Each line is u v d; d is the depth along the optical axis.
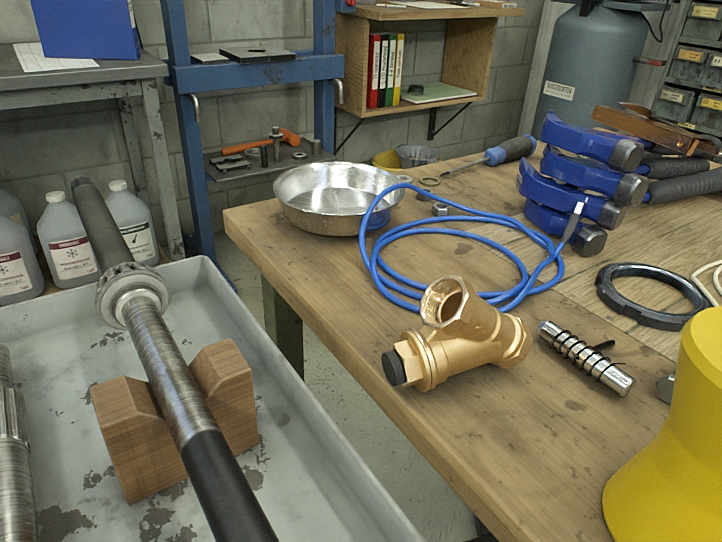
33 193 1.795
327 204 0.592
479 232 0.569
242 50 1.723
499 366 0.384
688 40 1.980
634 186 0.478
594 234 0.512
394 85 2.119
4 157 1.694
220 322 0.416
